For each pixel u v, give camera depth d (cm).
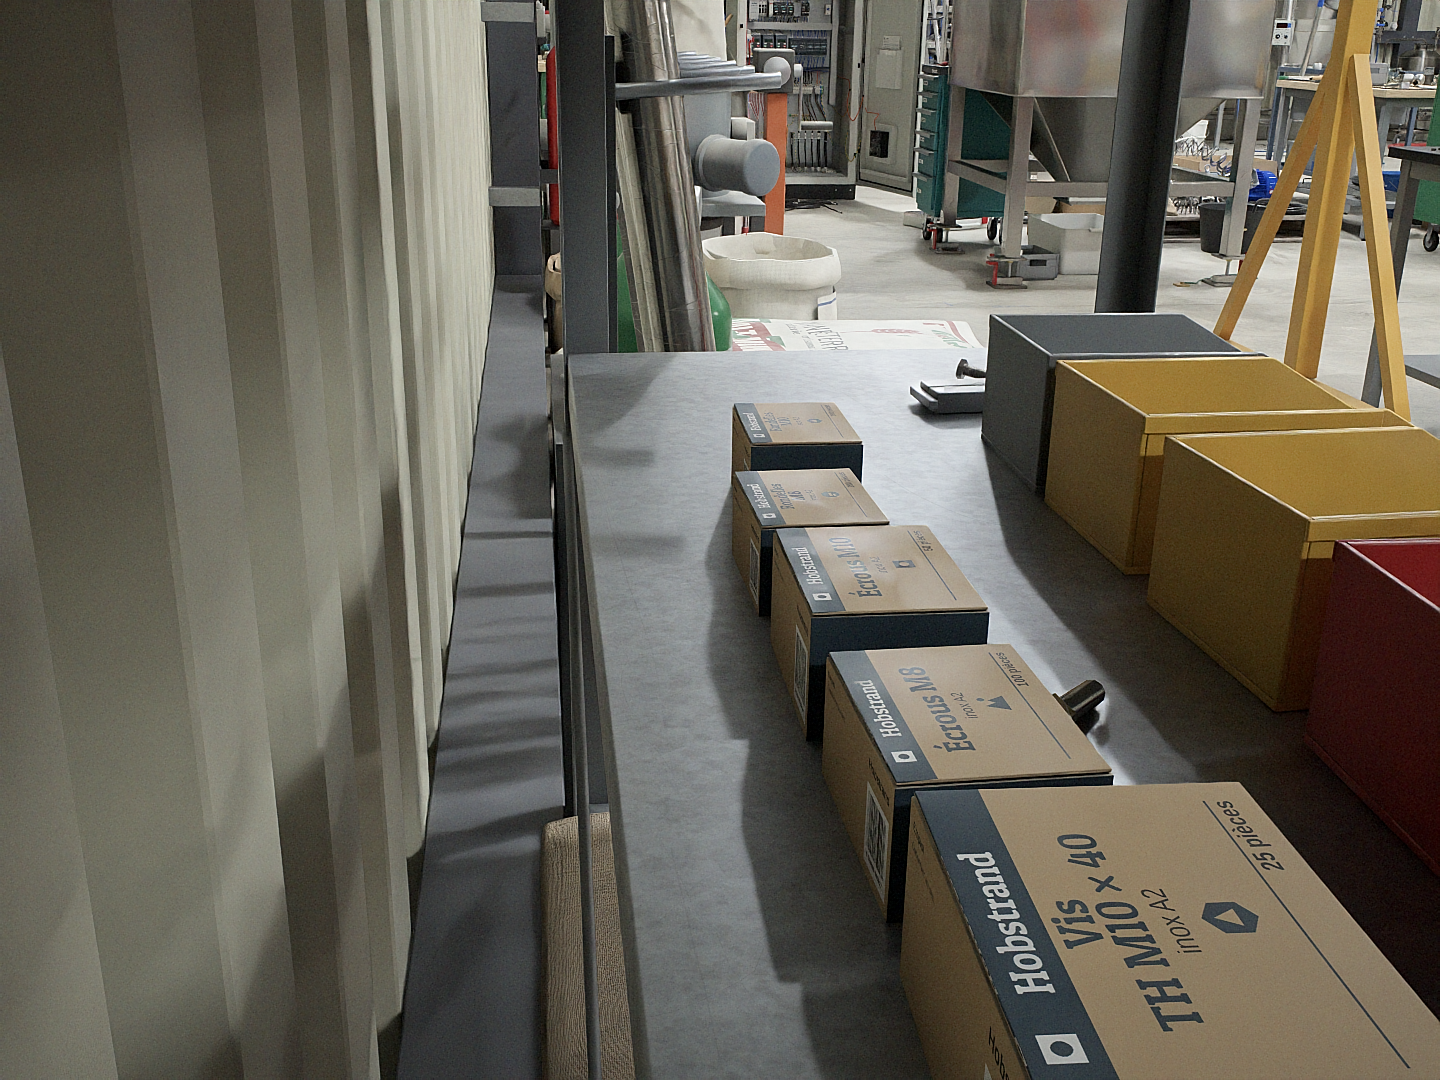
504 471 204.1
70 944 30.8
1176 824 34.5
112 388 38.2
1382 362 363.2
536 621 154.2
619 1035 89.9
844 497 62.3
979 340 537.7
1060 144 650.7
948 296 621.2
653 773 47.6
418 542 124.7
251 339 57.7
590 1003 79.4
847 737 43.8
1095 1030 27.5
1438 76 812.0
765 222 431.7
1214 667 56.0
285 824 64.8
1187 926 30.7
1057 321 83.7
